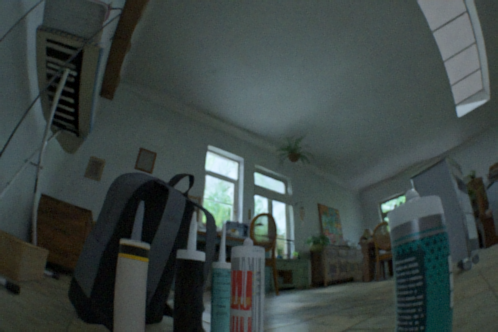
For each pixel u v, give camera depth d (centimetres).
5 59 34.4
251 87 361.8
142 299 26.5
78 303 35.4
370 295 125.1
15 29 31.1
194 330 28.4
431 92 319.3
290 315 87.9
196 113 412.7
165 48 284.8
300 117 425.7
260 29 263.4
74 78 68.8
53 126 94.7
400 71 295.7
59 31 48.0
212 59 309.6
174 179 58.8
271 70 328.4
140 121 338.1
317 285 448.5
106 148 285.6
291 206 492.4
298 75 334.4
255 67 324.0
